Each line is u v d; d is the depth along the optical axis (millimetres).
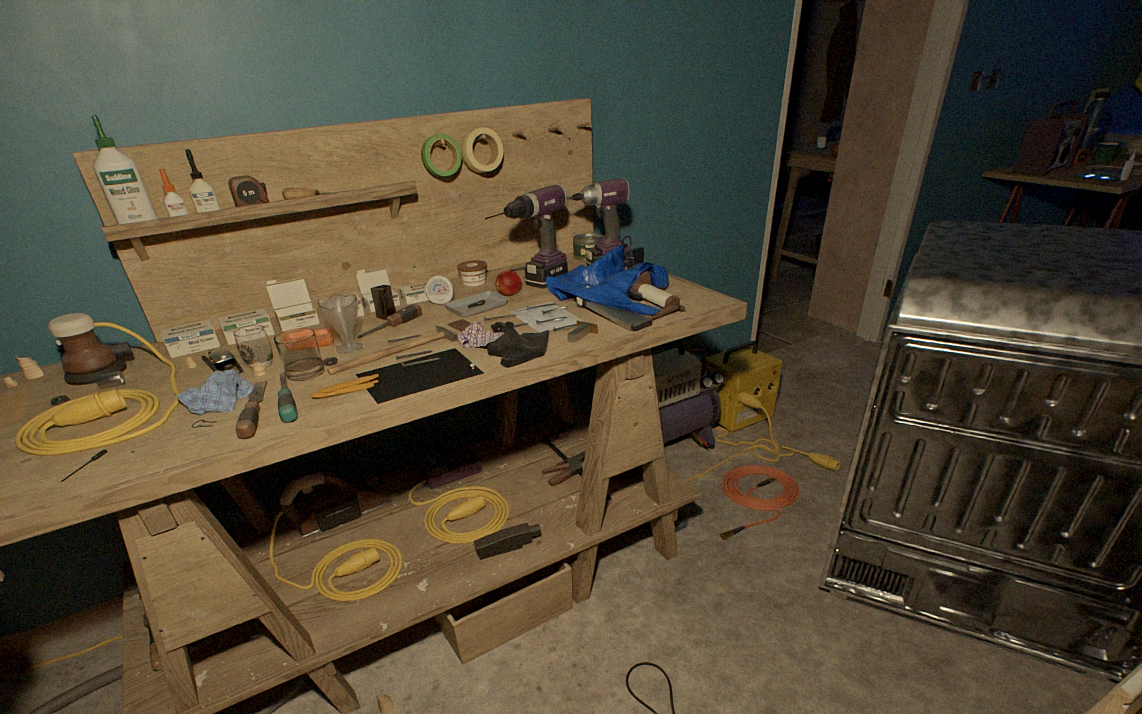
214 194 1453
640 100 2027
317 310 1728
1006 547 1542
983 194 3244
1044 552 1502
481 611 1694
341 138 1578
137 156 1392
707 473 2464
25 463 1125
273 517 1944
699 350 2498
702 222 2393
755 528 2178
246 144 1483
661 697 1639
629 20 1886
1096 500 1387
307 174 1577
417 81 1674
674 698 1635
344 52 1561
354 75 1594
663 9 1923
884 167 3073
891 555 1708
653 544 2135
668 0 1918
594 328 1486
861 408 2821
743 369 2574
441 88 1711
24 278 1451
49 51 1300
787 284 4235
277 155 1526
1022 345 1297
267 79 1507
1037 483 1429
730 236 2499
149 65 1388
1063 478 1397
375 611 1596
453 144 1672
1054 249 1494
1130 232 1576
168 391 1345
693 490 1955
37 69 1303
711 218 2406
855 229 3313
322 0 1490
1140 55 3373
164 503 1127
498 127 1763
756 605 1886
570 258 2021
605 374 1579
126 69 1372
